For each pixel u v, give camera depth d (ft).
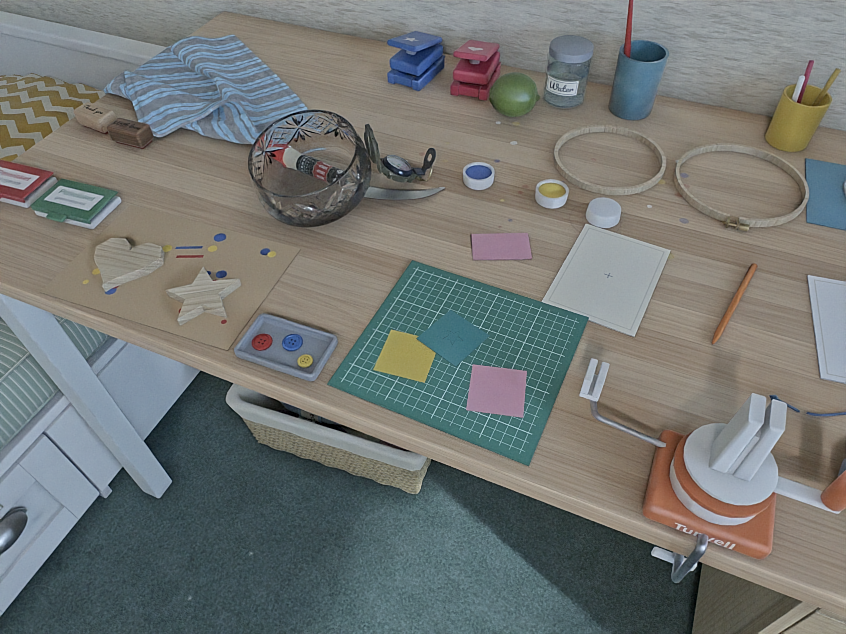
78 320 2.371
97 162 2.911
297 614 3.913
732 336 2.185
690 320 2.235
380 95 3.244
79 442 3.983
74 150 2.976
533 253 2.469
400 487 4.385
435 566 4.088
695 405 2.007
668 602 3.920
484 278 2.386
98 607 3.961
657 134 2.976
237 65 3.443
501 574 4.048
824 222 2.547
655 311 2.265
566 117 3.082
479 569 4.071
